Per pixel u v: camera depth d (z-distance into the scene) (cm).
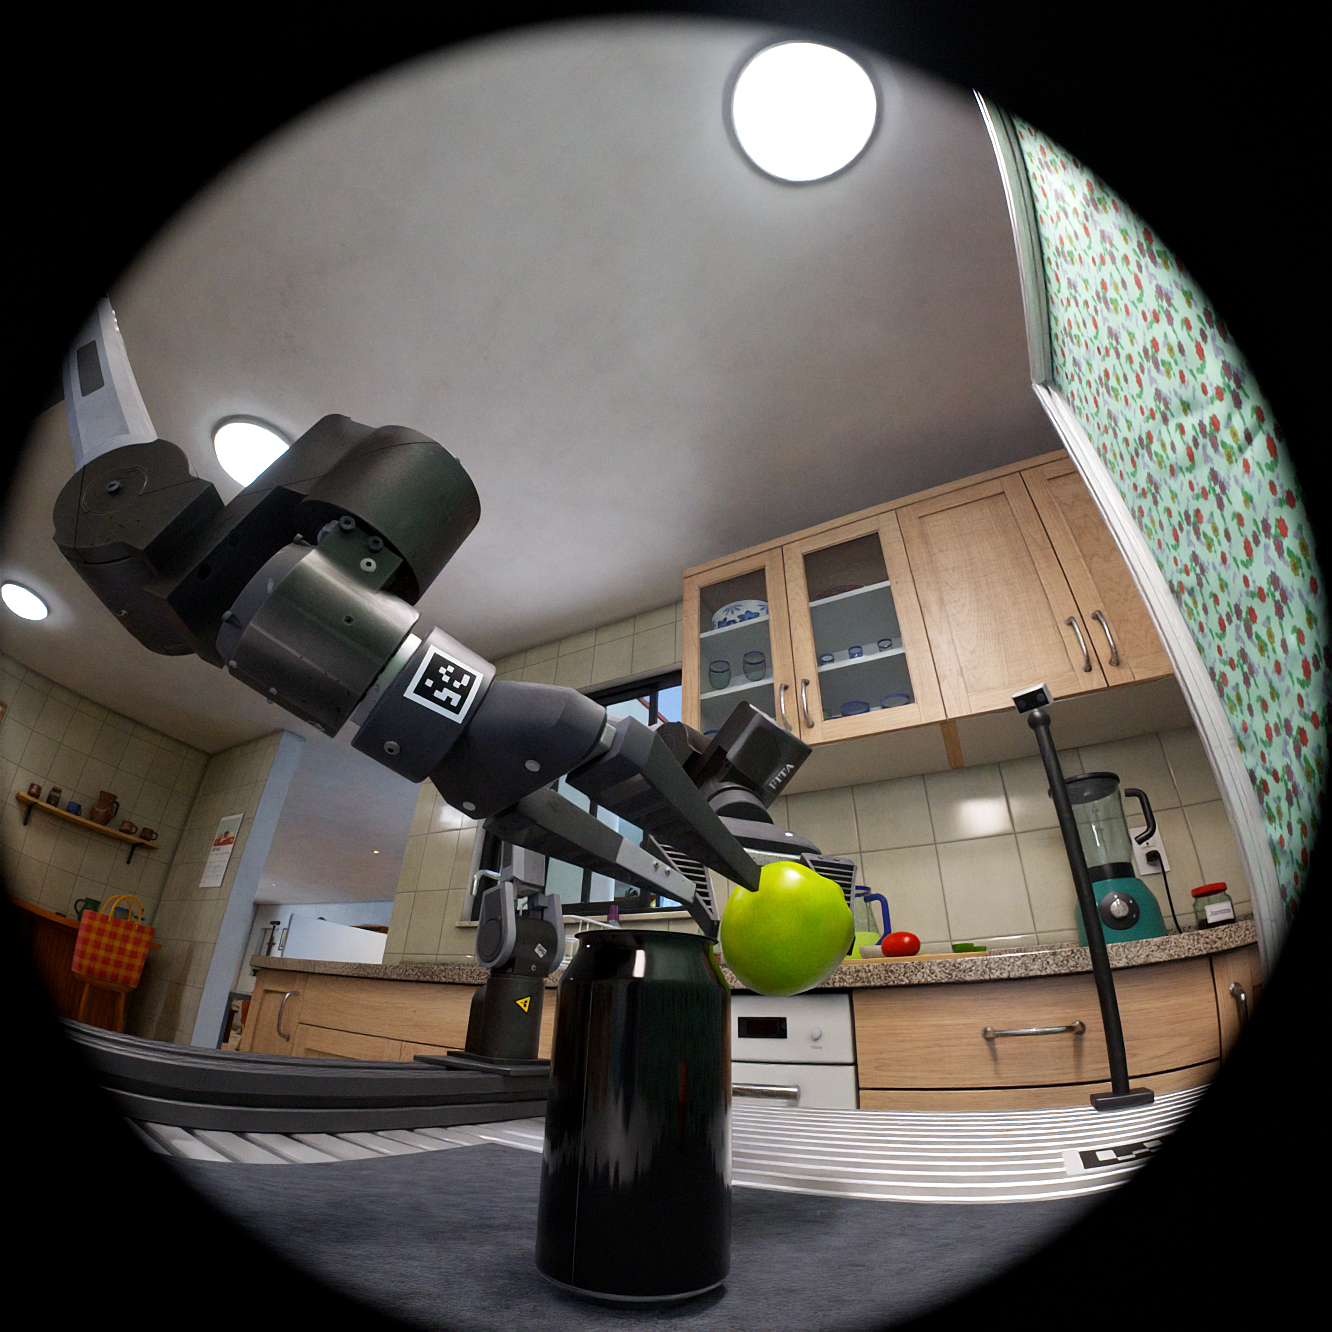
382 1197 23.9
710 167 113.7
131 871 347.6
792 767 50.6
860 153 108.7
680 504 198.1
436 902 231.7
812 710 153.4
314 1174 25.4
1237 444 43.5
